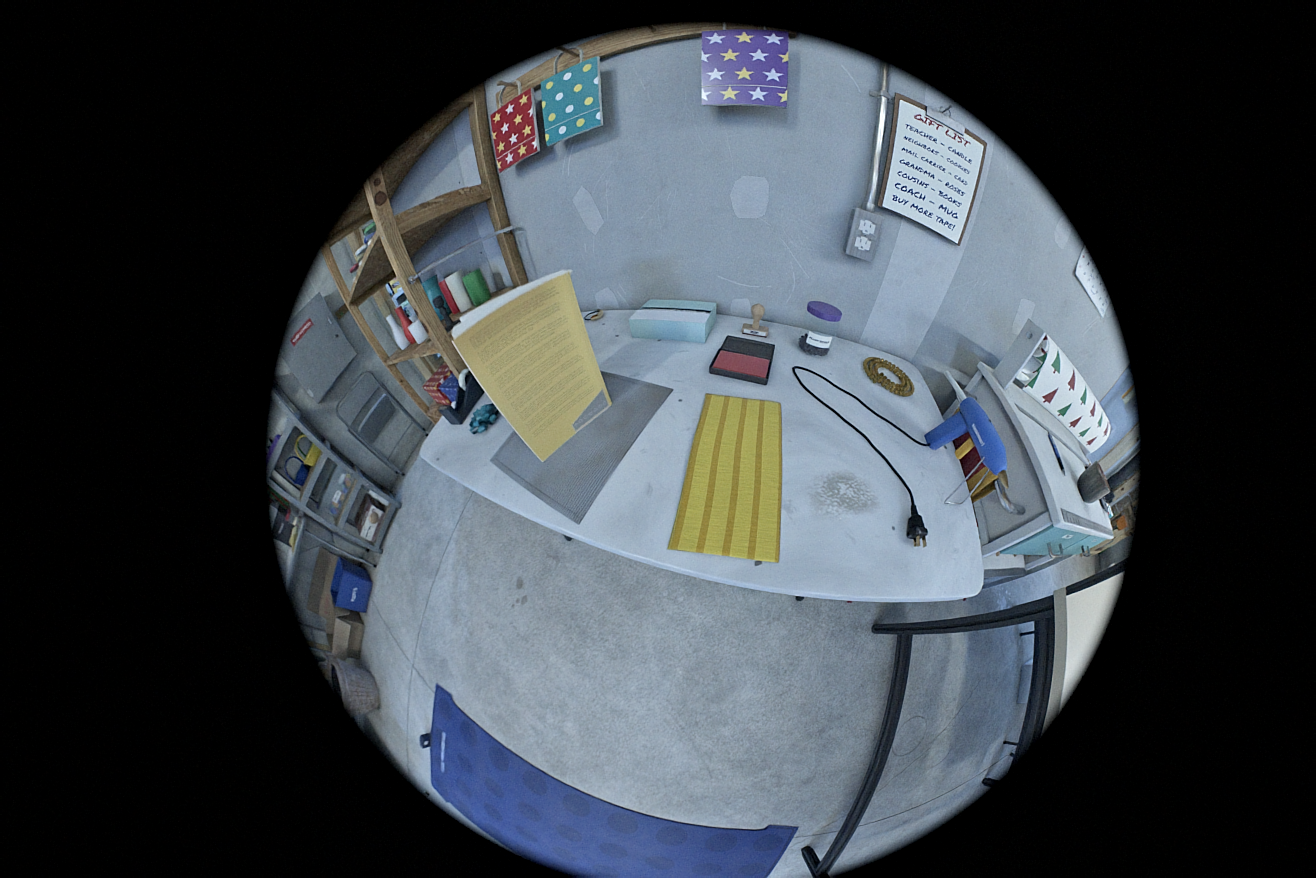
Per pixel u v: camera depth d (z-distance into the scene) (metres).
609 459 0.343
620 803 0.322
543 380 0.272
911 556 0.255
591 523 0.292
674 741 0.542
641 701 0.637
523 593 0.839
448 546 0.907
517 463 0.339
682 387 0.427
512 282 0.538
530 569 0.904
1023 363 0.210
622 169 0.300
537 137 0.164
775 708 0.615
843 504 0.303
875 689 0.595
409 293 0.226
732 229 0.410
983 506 0.320
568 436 0.360
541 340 0.238
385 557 0.763
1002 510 0.263
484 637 0.688
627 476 0.330
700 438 0.360
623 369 0.462
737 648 0.765
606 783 0.384
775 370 0.457
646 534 0.286
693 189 0.340
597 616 0.821
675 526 0.289
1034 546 0.193
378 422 0.849
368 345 0.630
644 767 0.458
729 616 0.836
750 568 0.264
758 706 0.625
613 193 0.354
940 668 0.565
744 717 0.601
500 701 0.527
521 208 0.357
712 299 0.577
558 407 0.315
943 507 0.290
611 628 0.798
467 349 0.165
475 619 0.726
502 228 0.376
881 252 0.345
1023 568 0.397
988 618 0.270
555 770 0.378
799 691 0.647
